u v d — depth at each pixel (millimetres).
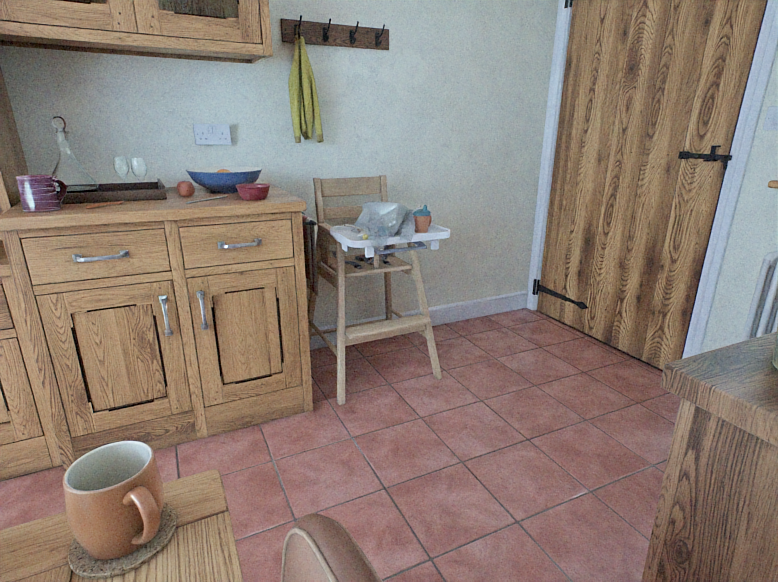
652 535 745
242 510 1576
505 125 2816
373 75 2391
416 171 2652
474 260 3014
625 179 2509
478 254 3013
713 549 661
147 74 1988
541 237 3103
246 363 1922
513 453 1853
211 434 1938
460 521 1537
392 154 2560
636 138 2423
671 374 653
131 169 2062
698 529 676
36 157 1914
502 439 1933
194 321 1774
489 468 1772
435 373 2376
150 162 2084
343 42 2266
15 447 1698
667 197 2321
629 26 2380
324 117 2347
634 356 2613
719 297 2172
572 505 1608
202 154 2162
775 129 1892
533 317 3150
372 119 2455
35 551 517
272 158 2298
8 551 518
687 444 671
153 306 1696
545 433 1977
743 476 610
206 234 1701
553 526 1524
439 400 2199
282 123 2271
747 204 2020
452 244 2904
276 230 1805
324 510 1576
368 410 2119
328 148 2400
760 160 1958
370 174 2539
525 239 3146
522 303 3287
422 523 1528
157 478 516
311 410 2111
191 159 2149
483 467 1777
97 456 525
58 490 1665
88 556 503
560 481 1713
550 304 3127
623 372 2465
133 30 1660
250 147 2240
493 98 2727
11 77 1815
